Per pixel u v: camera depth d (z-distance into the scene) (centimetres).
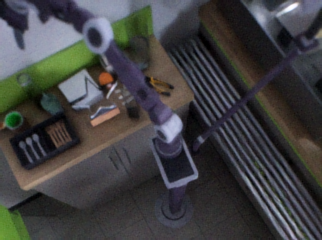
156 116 71.3
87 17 54.1
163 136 77.0
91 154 103.1
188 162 90.5
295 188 106.4
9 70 91.4
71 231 186.9
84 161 108.6
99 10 89.1
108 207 189.3
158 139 83.0
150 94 66.9
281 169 108.1
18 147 100.7
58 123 101.5
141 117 102.0
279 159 110.0
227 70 119.0
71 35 91.9
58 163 99.6
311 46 61.0
